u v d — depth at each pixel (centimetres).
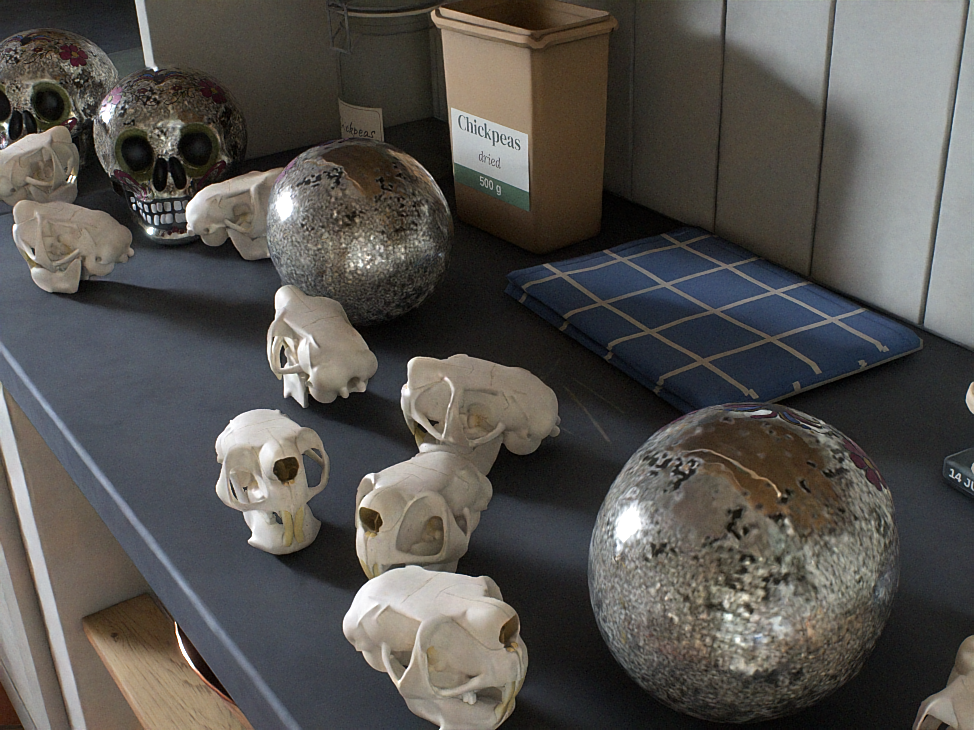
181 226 99.2
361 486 59.5
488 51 91.5
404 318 86.6
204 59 111.2
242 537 65.3
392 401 77.1
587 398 76.6
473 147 96.9
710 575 46.3
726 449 49.0
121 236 90.7
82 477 74.6
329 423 75.1
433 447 69.1
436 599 50.8
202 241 100.6
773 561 46.1
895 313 84.3
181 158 98.9
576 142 93.1
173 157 98.6
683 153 97.3
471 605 49.9
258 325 87.0
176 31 108.9
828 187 86.0
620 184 104.9
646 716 53.1
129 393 79.2
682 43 93.7
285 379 77.7
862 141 82.3
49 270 90.9
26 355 84.3
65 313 89.8
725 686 46.8
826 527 47.0
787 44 85.2
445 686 51.5
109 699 126.9
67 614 120.4
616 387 77.7
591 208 96.7
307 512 63.9
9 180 102.9
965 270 78.6
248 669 56.7
